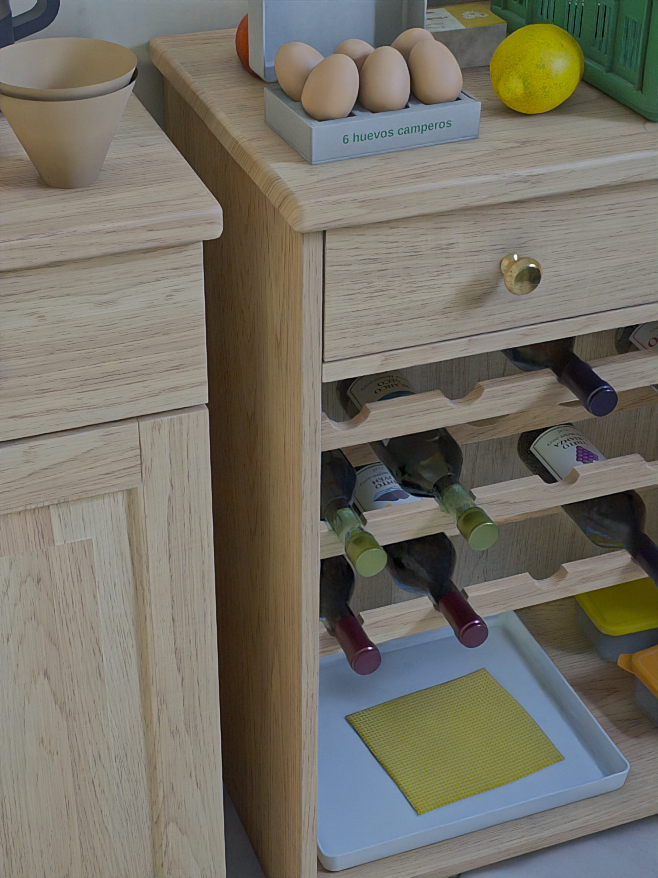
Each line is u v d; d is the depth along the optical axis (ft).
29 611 4.315
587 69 4.520
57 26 4.824
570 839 5.712
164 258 3.894
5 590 4.248
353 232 4.012
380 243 4.060
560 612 6.739
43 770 4.641
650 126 4.300
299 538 4.507
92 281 3.854
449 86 4.109
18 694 4.454
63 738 4.604
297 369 4.215
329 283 4.066
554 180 4.079
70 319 3.886
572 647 6.543
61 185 3.880
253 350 4.593
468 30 4.617
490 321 4.328
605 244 4.336
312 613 4.653
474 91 4.517
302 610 4.633
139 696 4.658
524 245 4.235
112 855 4.936
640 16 4.256
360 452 5.443
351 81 3.998
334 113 4.012
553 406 5.664
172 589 4.457
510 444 6.319
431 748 5.991
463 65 4.672
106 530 4.281
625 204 4.289
